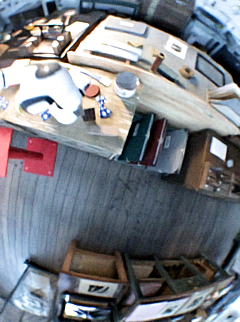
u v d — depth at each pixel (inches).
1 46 17.58
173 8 34.31
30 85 9.25
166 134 51.63
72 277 33.39
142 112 47.15
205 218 71.36
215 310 41.42
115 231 62.08
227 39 38.99
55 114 21.10
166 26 51.93
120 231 62.49
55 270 55.76
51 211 57.13
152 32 29.34
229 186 35.91
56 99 12.37
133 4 37.62
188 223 69.04
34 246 54.48
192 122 40.77
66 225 58.19
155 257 62.48
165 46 29.60
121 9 54.31
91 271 49.75
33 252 54.08
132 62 27.88
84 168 60.33
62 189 58.34
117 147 27.05
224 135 38.72
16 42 21.50
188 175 43.21
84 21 25.59
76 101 14.52
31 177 55.71
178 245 68.08
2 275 46.27
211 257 73.97
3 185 52.43
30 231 54.58
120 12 52.69
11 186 53.43
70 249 49.76
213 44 60.73
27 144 55.00
